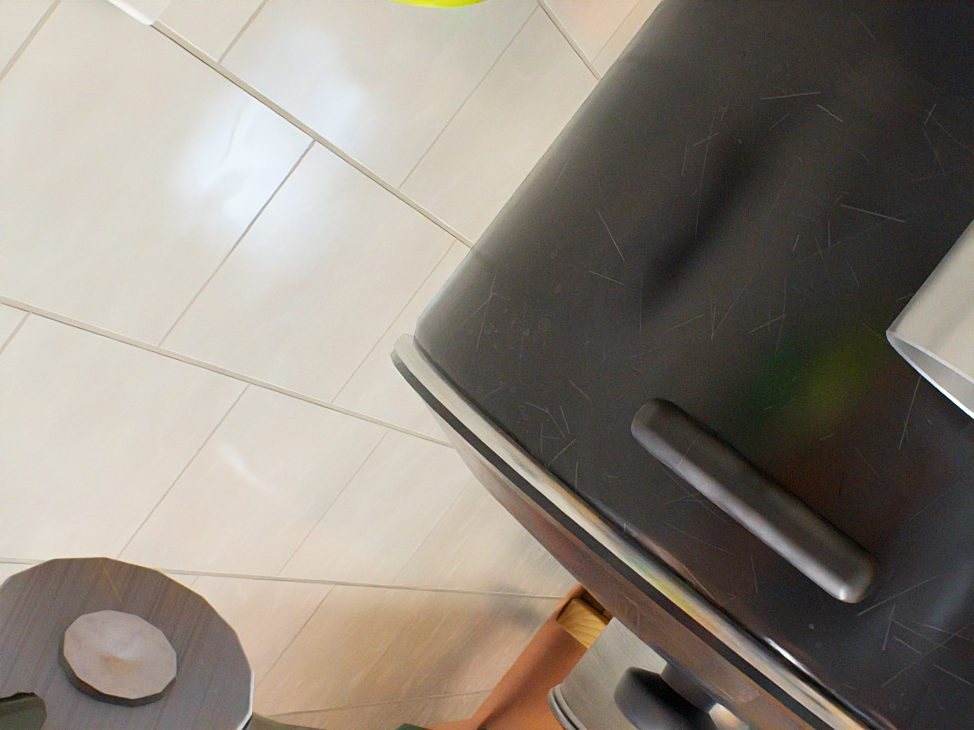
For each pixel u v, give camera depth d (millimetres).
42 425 730
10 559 781
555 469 605
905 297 577
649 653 1413
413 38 774
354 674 1321
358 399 986
